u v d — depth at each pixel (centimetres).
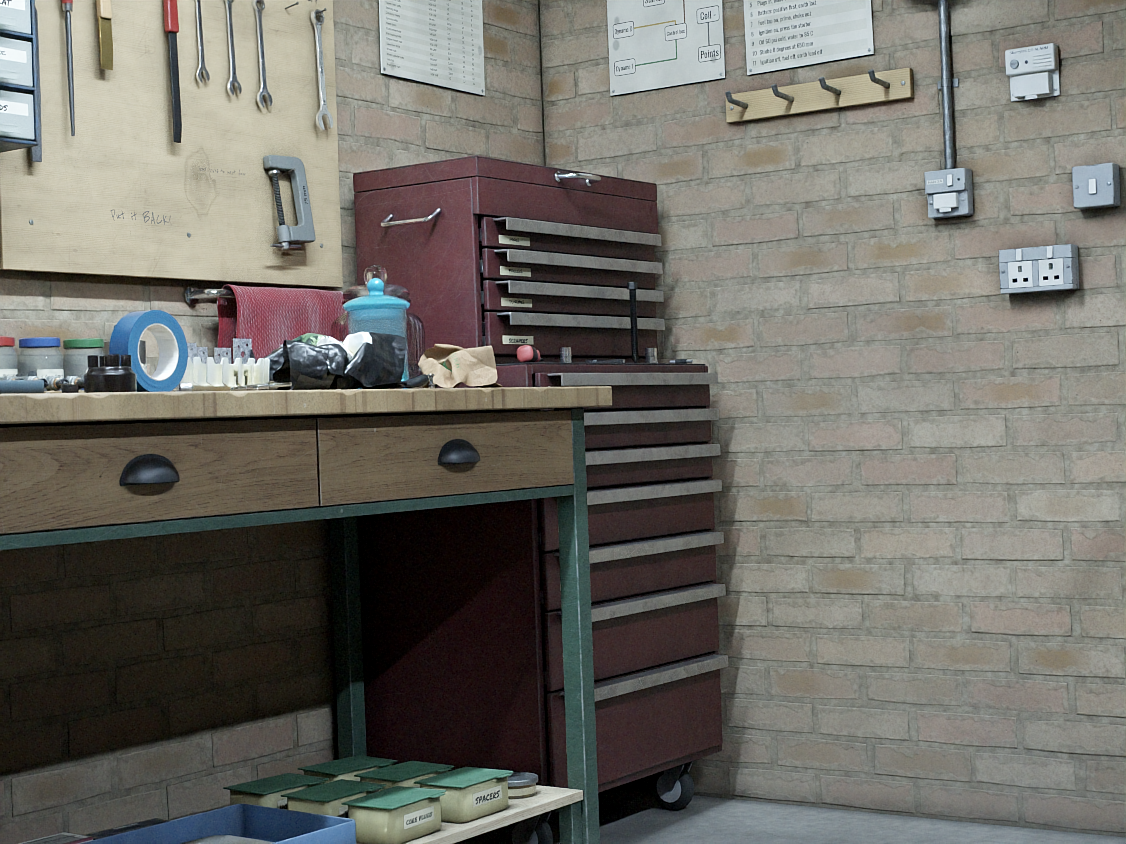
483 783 303.6
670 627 373.5
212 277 332.3
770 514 392.6
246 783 307.6
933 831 361.6
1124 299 347.6
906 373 374.0
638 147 409.8
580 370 352.2
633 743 360.9
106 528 236.1
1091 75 350.3
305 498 266.5
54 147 303.5
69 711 306.6
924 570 372.4
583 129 418.4
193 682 329.8
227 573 337.8
